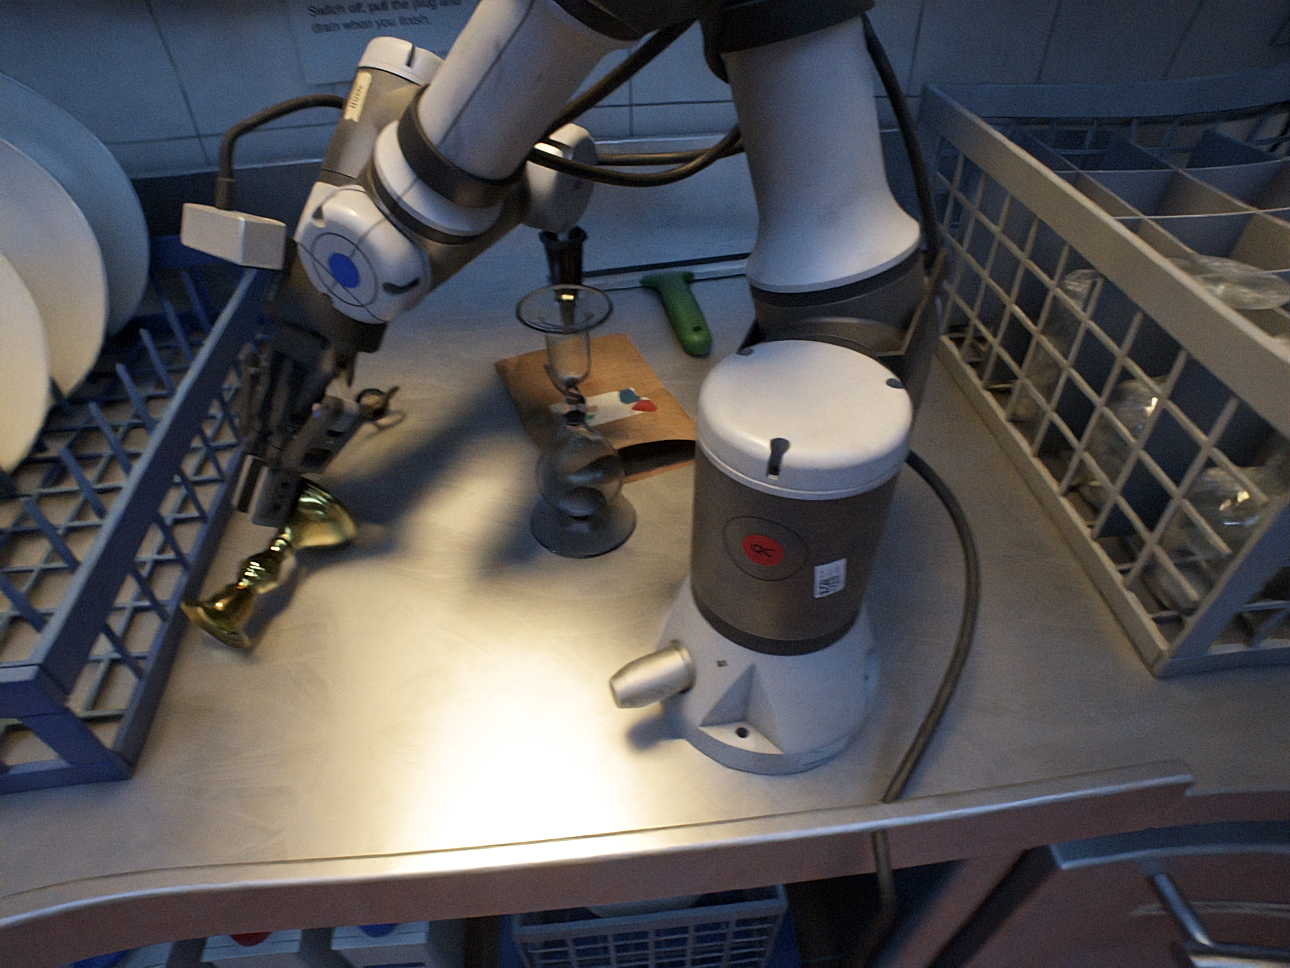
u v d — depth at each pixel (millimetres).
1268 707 432
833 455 291
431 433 634
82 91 731
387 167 337
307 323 453
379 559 531
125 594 509
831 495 298
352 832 390
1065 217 500
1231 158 696
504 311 782
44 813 397
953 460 599
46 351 540
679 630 411
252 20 705
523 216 442
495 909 392
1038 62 803
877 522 327
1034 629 478
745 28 317
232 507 568
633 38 279
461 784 409
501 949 1035
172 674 462
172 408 498
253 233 398
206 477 587
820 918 1171
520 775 413
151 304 810
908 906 833
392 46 447
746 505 314
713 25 319
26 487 592
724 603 363
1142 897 604
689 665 400
